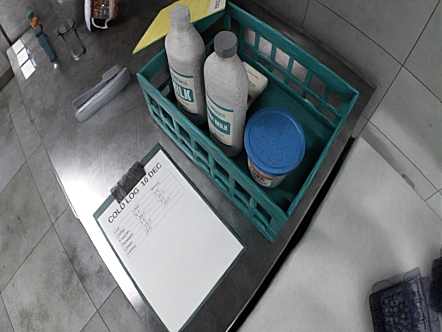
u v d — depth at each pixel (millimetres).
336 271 462
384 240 480
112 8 741
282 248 495
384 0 440
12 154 1607
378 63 544
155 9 811
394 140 631
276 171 427
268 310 441
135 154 586
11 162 1579
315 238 490
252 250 495
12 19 770
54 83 697
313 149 561
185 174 559
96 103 620
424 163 579
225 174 542
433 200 610
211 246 495
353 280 453
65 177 566
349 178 538
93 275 1279
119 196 532
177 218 518
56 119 638
